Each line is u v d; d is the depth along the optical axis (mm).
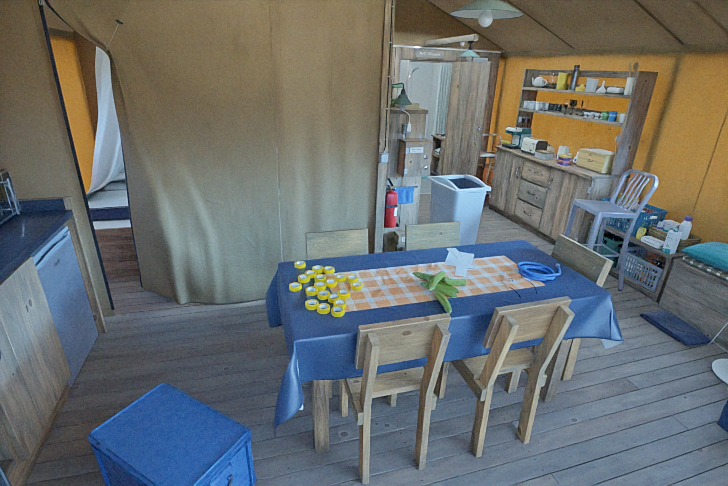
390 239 3538
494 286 2050
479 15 1654
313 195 3078
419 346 1657
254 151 2821
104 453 1620
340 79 2799
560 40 4601
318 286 1959
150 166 2585
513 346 1954
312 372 1702
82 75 4545
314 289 1948
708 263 2965
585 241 4222
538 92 5292
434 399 1791
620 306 3384
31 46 2244
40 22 2212
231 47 2533
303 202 3084
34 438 1826
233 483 1700
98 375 2436
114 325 2916
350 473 1900
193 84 2543
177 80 2515
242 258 3118
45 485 1770
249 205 2983
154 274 2978
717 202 3327
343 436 2095
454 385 2468
